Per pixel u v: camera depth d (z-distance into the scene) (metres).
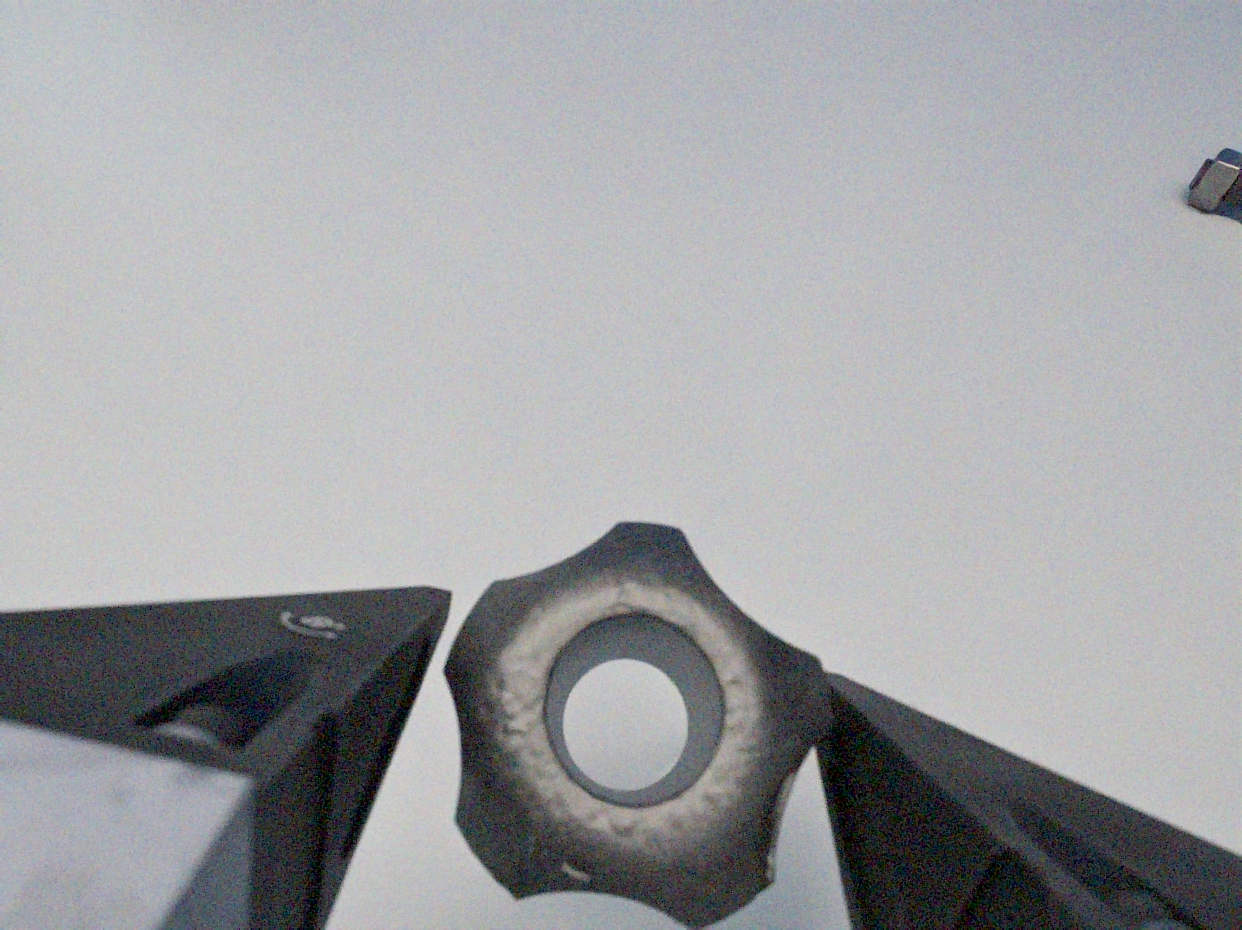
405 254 0.300
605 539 0.098
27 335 0.279
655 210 0.313
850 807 0.089
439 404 0.258
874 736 0.085
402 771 0.192
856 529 0.229
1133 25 0.396
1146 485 0.236
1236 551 0.222
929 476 0.239
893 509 0.232
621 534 0.098
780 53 0.381
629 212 0.312
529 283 0.290
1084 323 0.275
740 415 0.253
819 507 0.233
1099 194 0.316
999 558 0.223
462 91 0.365
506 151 0.337
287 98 0.365
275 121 0.354
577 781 0.084
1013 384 0.259
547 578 0.094
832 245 0.300
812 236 0.303
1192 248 0.297
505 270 0.294
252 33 0.401
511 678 0.088
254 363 0.269
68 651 0.055
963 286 0.286
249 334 0.277
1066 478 0.238
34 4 0.428
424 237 0.306
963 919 0.062
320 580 0.222
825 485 0.238
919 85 0.363
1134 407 0.253
